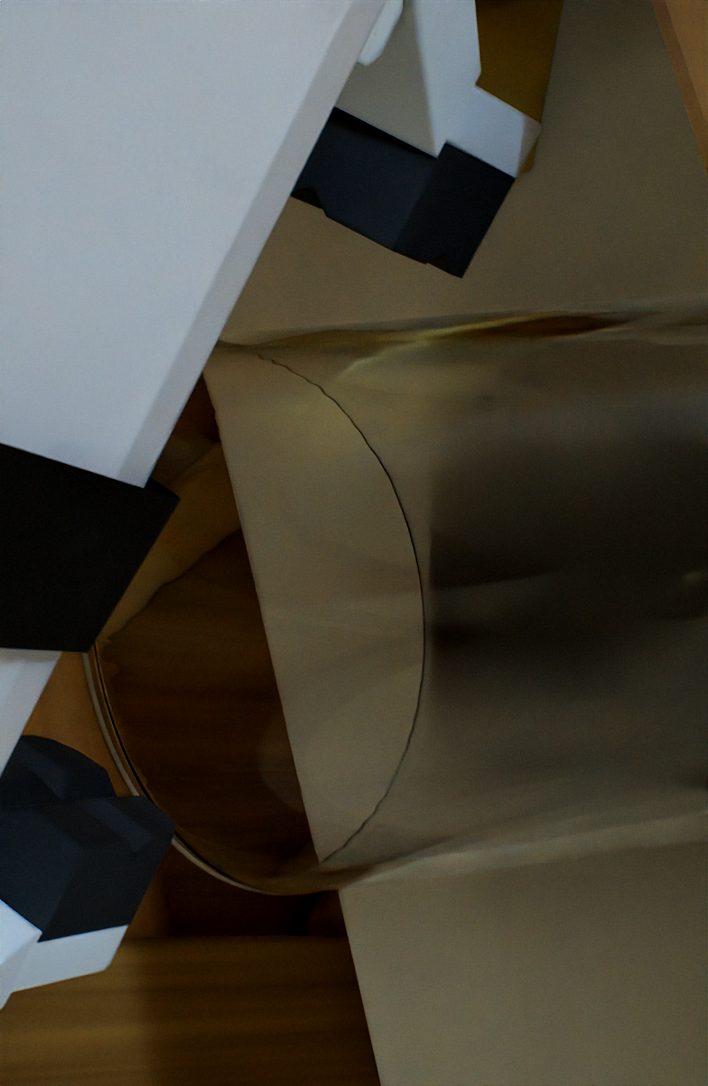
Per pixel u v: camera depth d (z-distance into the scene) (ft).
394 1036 1.217
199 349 0.451
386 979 1.227
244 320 1.382
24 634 0.429
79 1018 1.277
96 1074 1.268
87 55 0.373
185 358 0.446
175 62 0.393
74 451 0.430
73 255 0.398
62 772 0.634
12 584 0.407
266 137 0.427
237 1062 1.348
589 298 1.185
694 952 1.084
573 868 1.144
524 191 1.228
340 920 1.663
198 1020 1.341
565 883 1.146
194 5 0.389
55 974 0.610
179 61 0.394
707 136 0.480
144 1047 1.302
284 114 0.428
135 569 0.472
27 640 0.433
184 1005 1.338
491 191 0.583
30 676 0.461
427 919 1.211
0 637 0.417
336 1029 1.420
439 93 0.531
